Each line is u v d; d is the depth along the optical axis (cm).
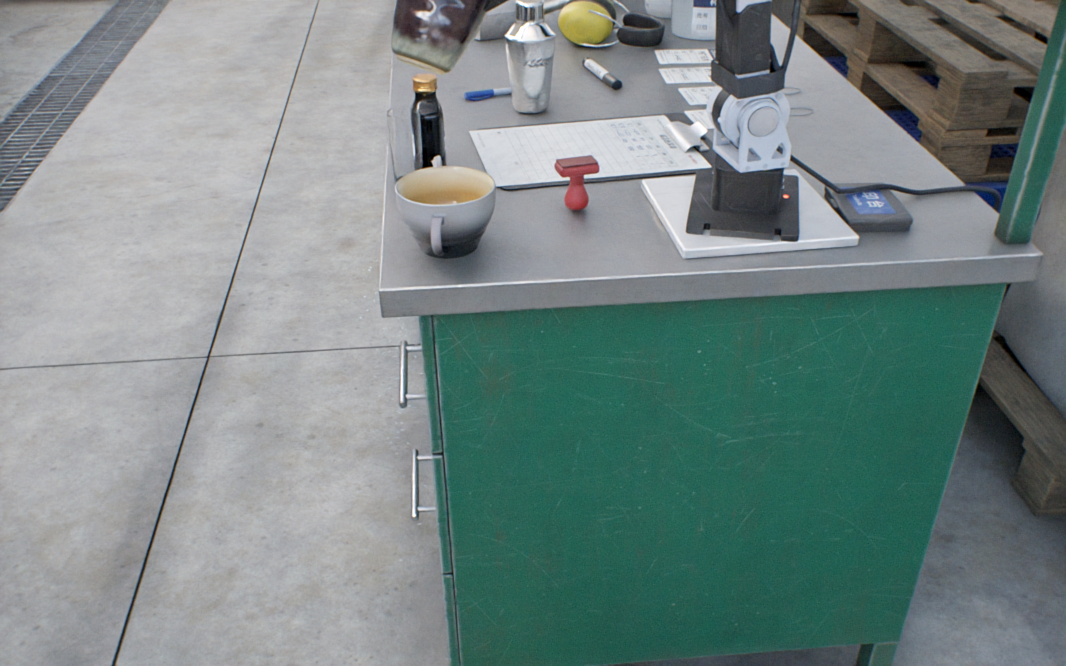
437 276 114.2
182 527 199.9
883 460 136.2
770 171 118.7
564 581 144.3
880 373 127.5
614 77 167.1
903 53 263.5
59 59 462.7
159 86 428.3
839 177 135.9
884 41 261.2
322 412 231.5
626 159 141.2
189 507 204.8
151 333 261.3
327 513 202.8
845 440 133.5
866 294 120.4
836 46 282.3
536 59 151.7
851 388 128.5
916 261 116.0
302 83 429.1
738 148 119.6
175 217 319.7
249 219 317.7
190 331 261.9
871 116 155.1
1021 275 118.4
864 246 119.0
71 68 451.1
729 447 132.4
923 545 146.6
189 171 350.7
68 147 371.1
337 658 172.2
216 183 341.7
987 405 230.3
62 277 287.4
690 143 143.2
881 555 147.0
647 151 143.6
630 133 149.5
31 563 192.1
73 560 192.6
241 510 203.9
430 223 112.6
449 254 117.0
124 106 407.8
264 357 251.1
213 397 237.0
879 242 119.8
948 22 258.8
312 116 395.2
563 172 123.2
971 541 193.7
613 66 177.6
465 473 131.0
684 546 142.3
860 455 135.3
